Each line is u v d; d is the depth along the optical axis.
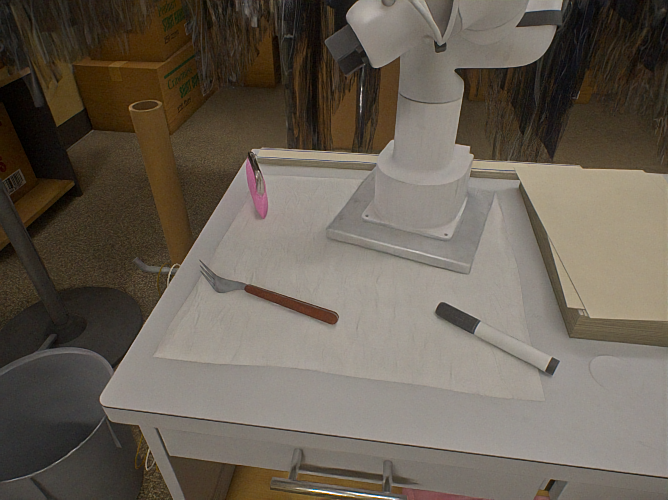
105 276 1.388
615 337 0.509
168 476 0.584
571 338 0.518
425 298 0.567
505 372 0.481
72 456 0.685
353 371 0.482
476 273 0.603
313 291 0.577
